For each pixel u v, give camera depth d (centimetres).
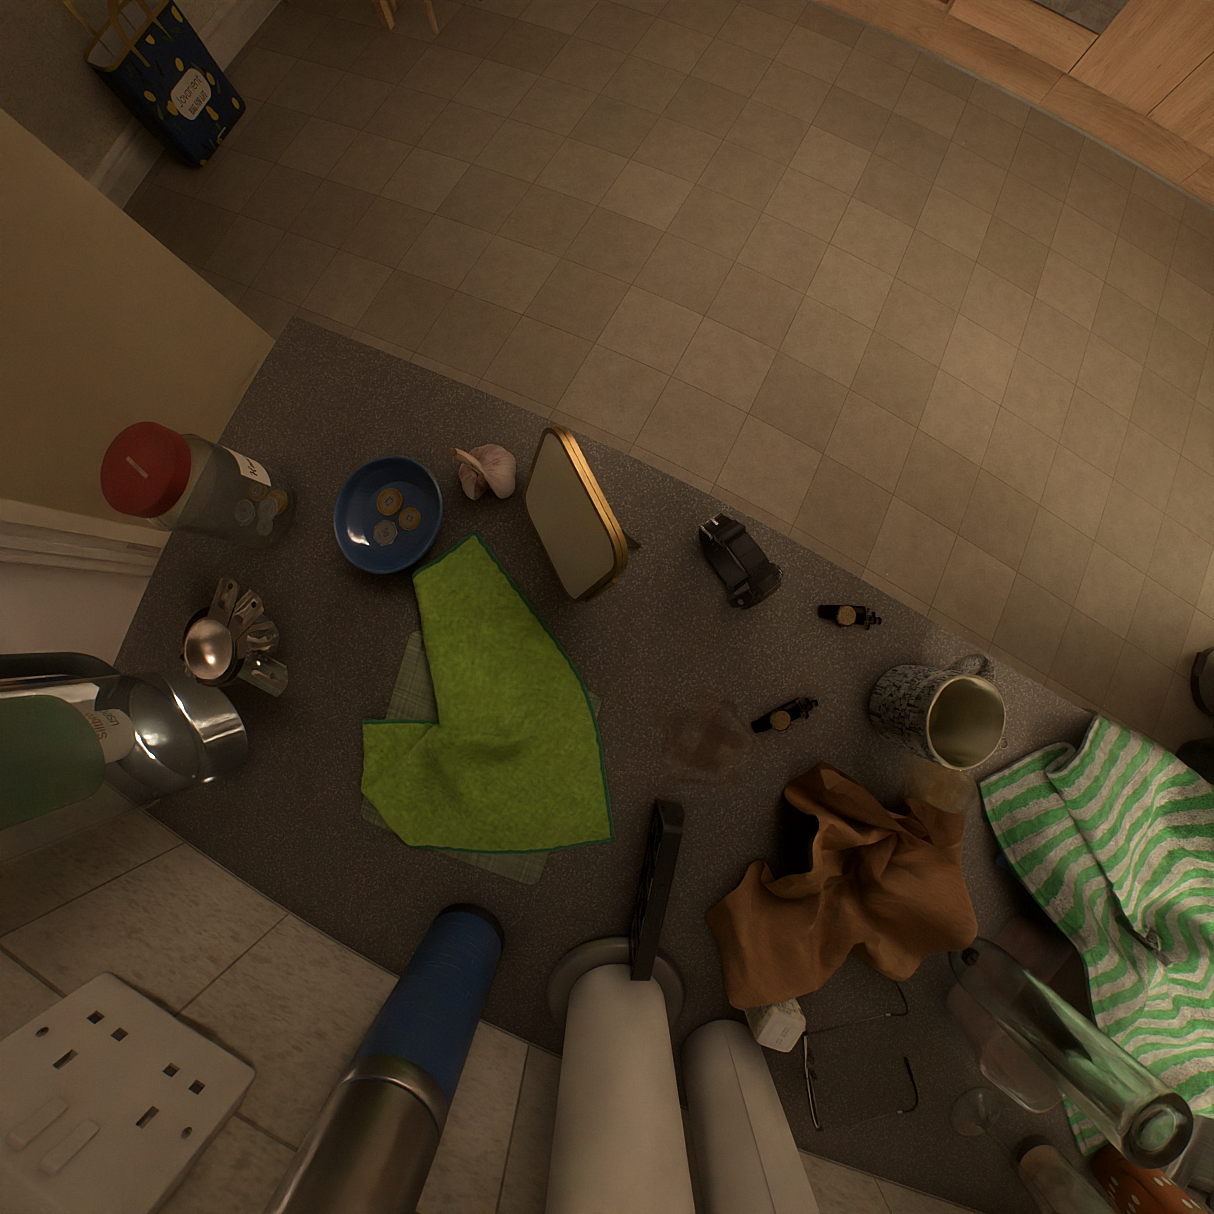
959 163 138.4
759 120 140.0
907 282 135.4
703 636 38.6
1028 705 37.8
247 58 145.2
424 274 137.1
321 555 39.4
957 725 34.2
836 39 142.5
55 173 56.5
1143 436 131.4
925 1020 36.1
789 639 38.5
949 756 32.0
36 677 98.0
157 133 128.2
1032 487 130.7
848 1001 36.4
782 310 134.9
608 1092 23.7
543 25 144.0
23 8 97.5
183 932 30.1
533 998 36.8
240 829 37.9
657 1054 27.3
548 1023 36.6
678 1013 35.4
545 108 141.1
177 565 39.5
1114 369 133.0
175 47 116.0
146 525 102.3
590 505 26.6
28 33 100.7
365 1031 30.6
